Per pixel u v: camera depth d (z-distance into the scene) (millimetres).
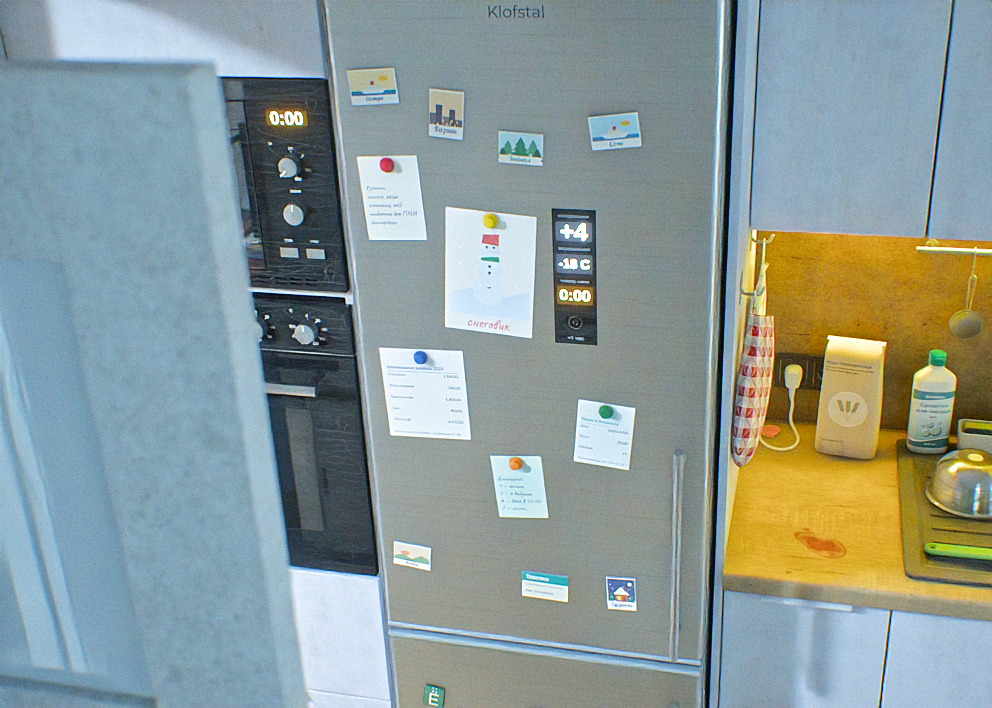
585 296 1928
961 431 2545
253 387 905
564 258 1908
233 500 927
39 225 864
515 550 2179
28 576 1043
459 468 2132
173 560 969
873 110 2075
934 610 2126
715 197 1811
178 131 801
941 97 2057
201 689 1025
